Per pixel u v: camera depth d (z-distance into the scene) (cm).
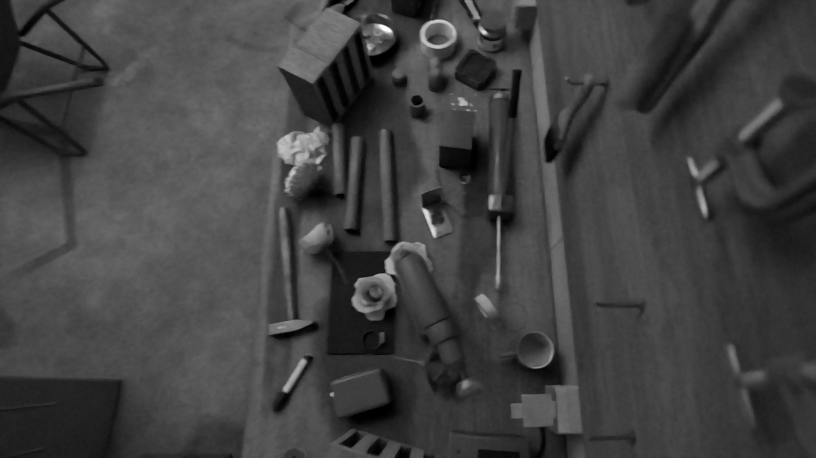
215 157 216.1
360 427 93.5
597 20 65.9
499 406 94.1
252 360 98.5
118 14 246.4
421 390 95.6
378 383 90.8
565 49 82.4
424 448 91.9
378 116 117.3
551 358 88.2
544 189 109.0
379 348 98.1
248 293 194.5
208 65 233.7
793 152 30.2
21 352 189.1
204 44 238.1
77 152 216.4
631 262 55.9
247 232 203.4
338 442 76.9
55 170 216.4
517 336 96.0
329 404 95.2
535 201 108.5
